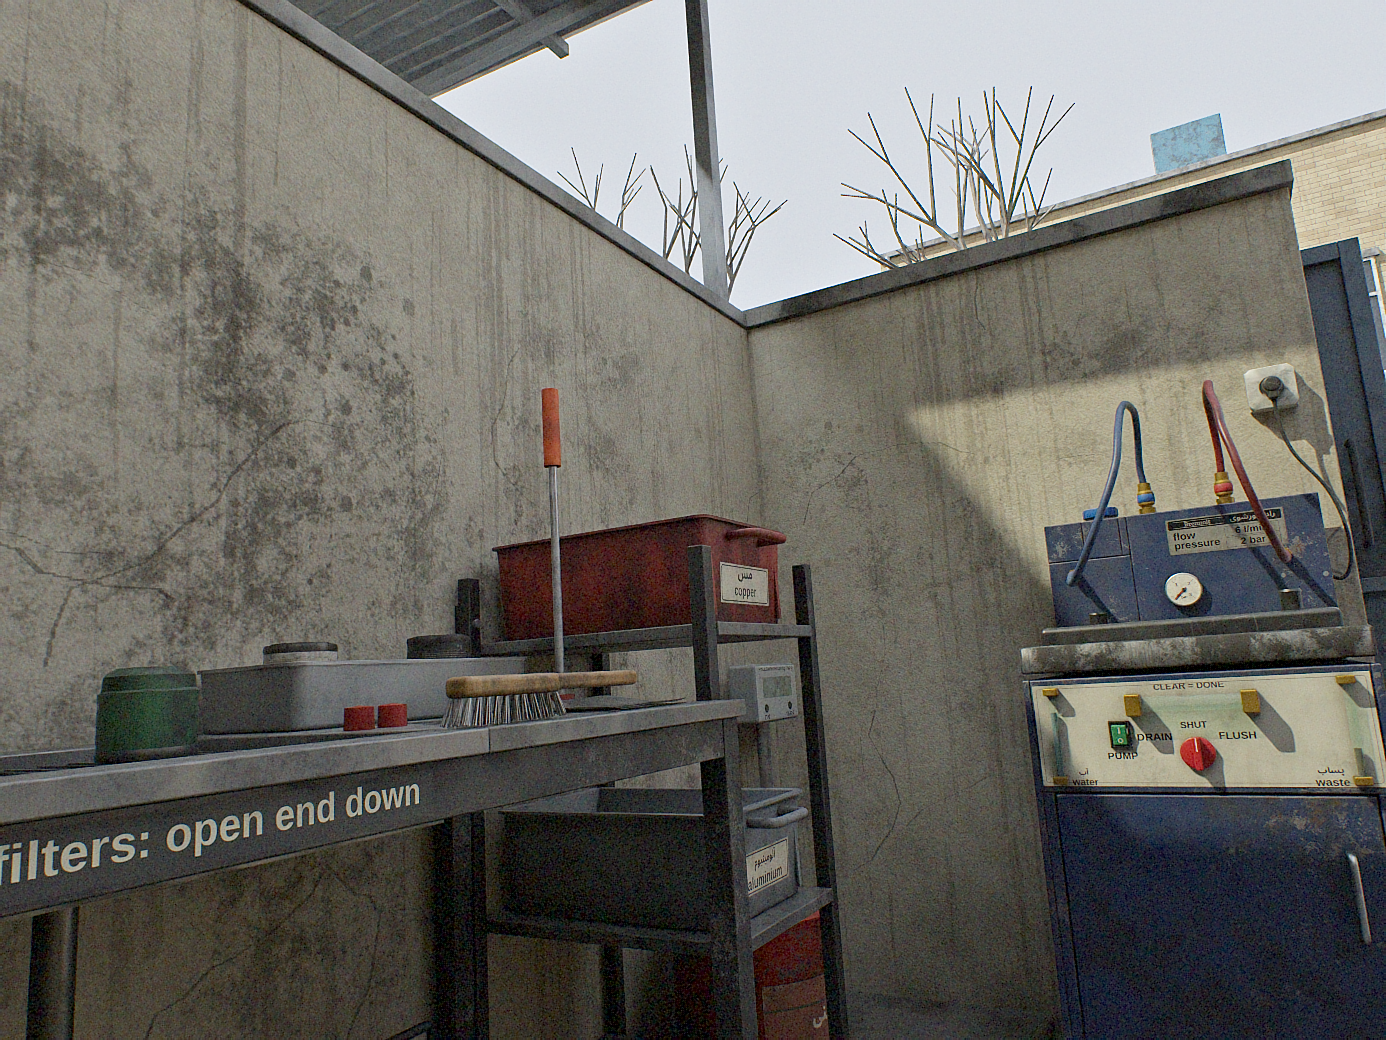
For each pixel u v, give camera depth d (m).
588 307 1.839
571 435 1.730
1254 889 1.340
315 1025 1.112
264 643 1.122
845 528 2.286
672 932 1.210
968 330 2.188
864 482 2.275
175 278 1.086
